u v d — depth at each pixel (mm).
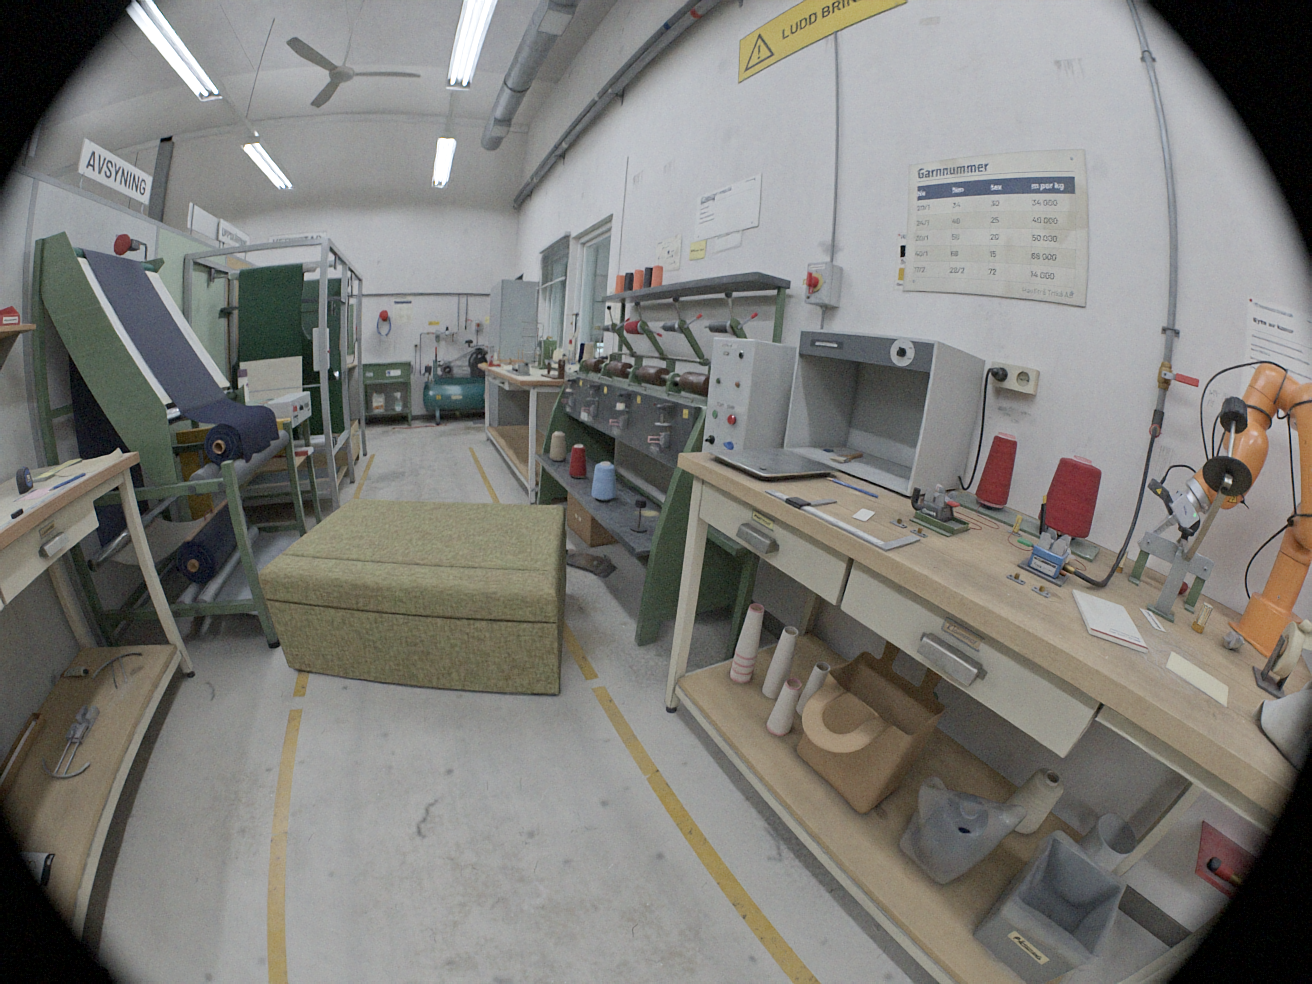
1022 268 815
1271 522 322
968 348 1019
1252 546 367
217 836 642
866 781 850
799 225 1496
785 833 973
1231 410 242
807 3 1082
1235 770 142
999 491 853
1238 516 402
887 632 670
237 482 1221
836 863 756
